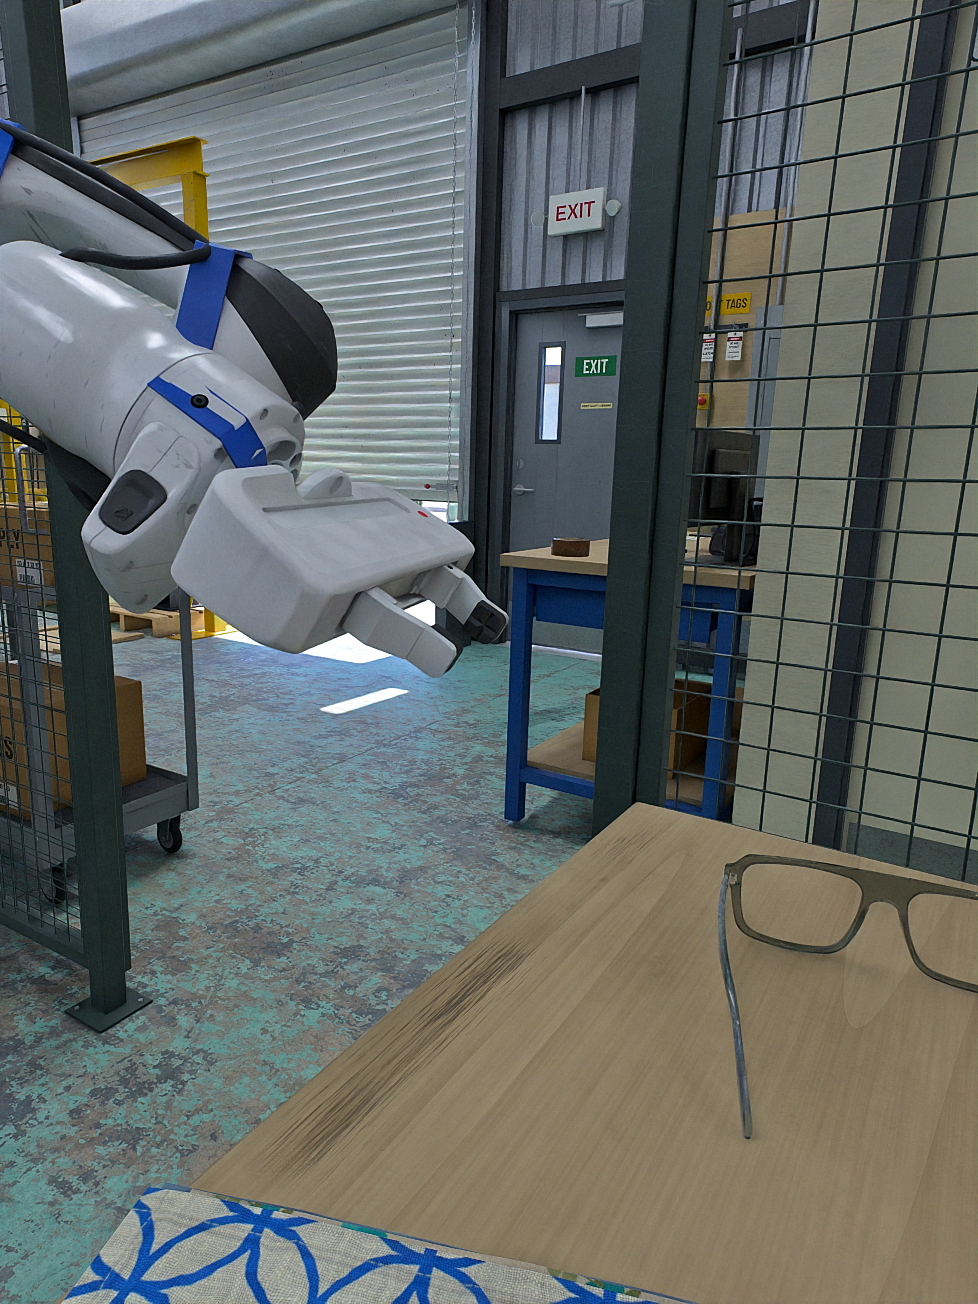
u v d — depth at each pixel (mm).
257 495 361
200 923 2110
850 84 1840
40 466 7841
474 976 395
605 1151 298
